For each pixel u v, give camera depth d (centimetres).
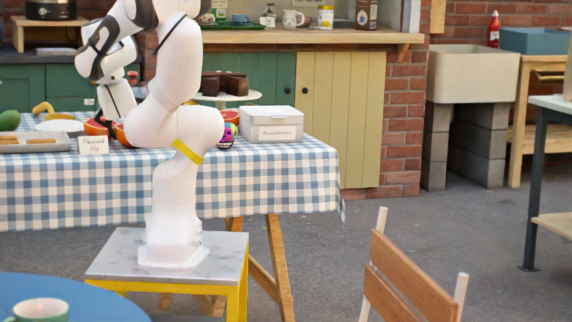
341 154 509.8
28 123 316.3
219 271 236.3
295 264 412.1
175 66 228.0
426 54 517.3
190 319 264.7
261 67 484.1
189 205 244.4
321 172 291.6
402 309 164.8
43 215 263.7
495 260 427.2
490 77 536.5
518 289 391.2
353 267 410.9
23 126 311.0
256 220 476.0
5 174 260.5
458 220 489.0
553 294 386.9
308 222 475.8
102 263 239.0
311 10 552.2
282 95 491.2
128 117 238.4
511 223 487.1
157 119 235.2
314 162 291.0
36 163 263.5
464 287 146.2
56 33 493.9
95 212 268.8
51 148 273.8
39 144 272.3
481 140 561.8
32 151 272.4
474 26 595.0
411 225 477.1
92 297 169.6
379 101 511.0
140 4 223.9
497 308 369.3
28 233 441.8
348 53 499.0
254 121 295.6
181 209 242.8
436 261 422.9
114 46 260.5
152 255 237.4
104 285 232.2
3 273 180.1
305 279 393.9
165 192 241.7
